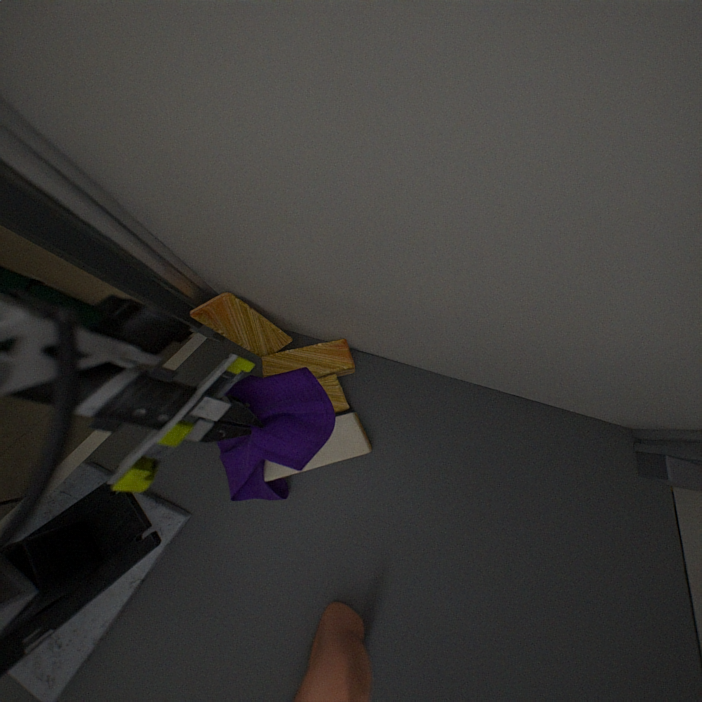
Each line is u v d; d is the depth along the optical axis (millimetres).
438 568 264
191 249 264
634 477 304
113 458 338
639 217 98
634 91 70
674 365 178
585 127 79
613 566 260
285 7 77
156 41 96
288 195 148
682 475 275
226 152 134
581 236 113
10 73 132
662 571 256
